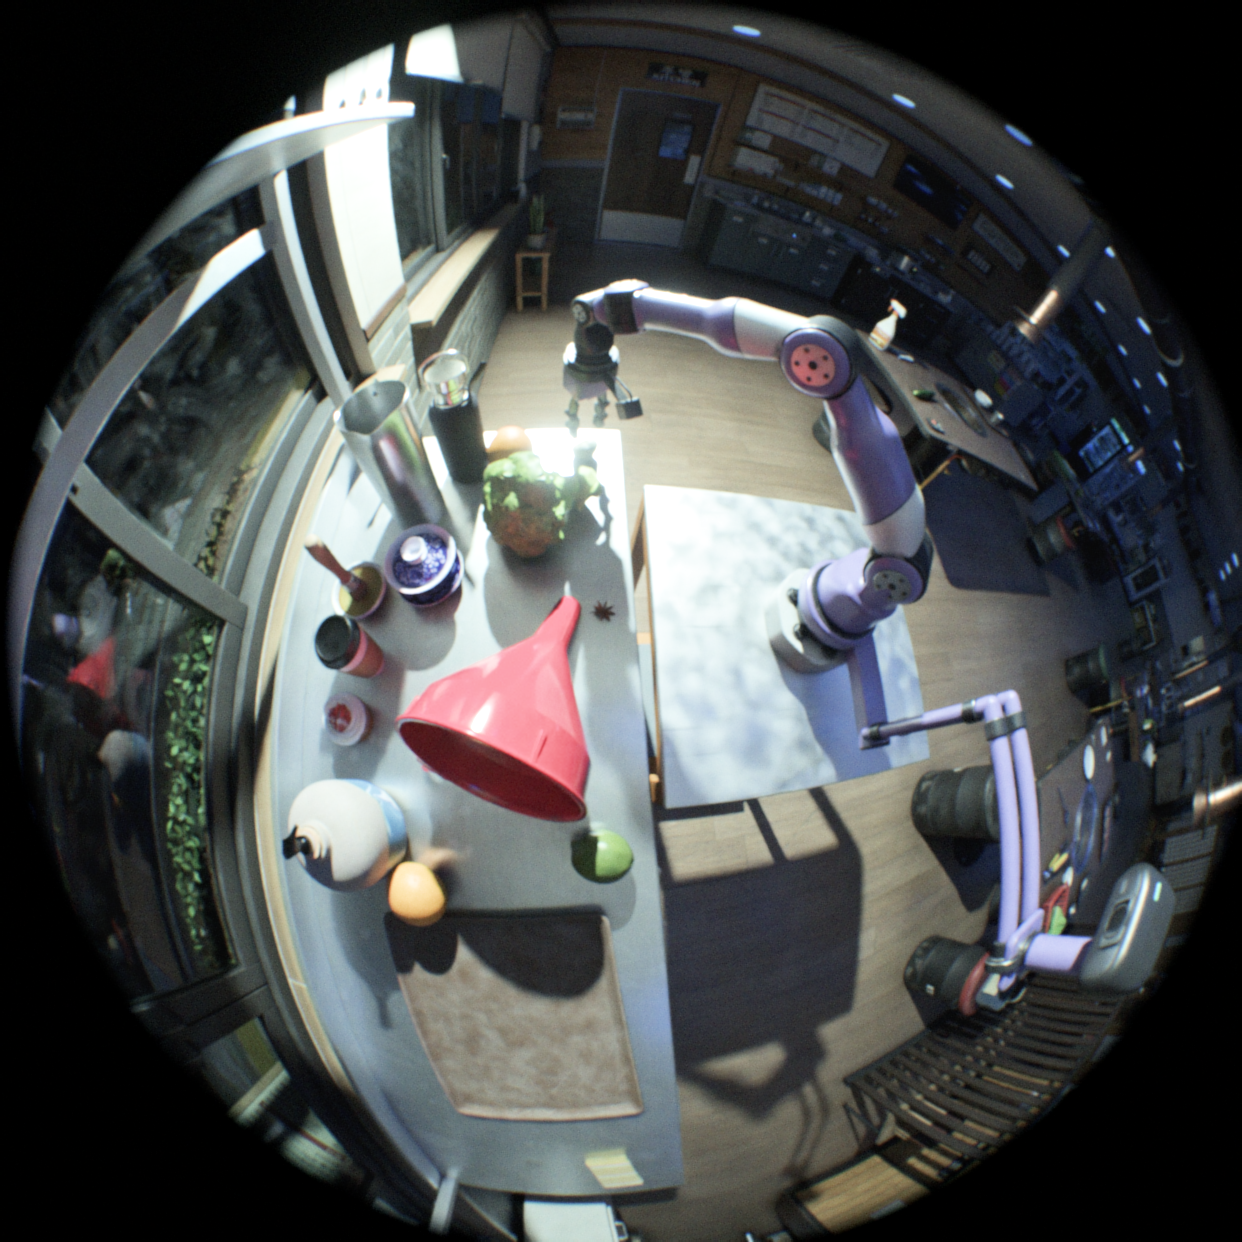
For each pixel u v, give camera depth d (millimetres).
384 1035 259
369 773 402
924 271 2596
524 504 429
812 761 488
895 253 2317
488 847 401
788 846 1244
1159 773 1911
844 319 3015
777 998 1015
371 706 430
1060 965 75
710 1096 793
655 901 408
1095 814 705
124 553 155
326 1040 238
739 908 1145
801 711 510
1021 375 2571
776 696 512
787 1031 951
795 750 490
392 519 519
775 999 1013
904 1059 754
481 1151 169
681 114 1270
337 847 267
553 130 1385
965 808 1051
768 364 2228
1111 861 1393
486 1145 182
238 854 310
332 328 498
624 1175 168
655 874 420
